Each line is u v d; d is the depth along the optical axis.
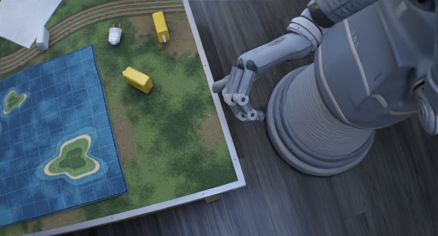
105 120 0.959
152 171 0.923
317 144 1.560
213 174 0.921
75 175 0.915
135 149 0.940
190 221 1.750
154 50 1.026
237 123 1.900
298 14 2.106
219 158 0.933
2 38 1.051
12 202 0.888
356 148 1.584
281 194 1.789
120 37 1.041
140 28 1.049
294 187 1.800
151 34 1.042
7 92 0.988
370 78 0.962
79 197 0.896
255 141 1.872
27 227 0.871
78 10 1.075
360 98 1.053
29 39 1.046
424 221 1.728
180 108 0.973
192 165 0.928
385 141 1.869
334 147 1.533
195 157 0.934
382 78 0.889
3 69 1.015
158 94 0.985
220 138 0.949
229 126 1.895
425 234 1.705
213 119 0.964
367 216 1.748
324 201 1.776
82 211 0.889
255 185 1.804
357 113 1.116
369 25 0.908
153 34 1.042
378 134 1.881
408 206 1.757
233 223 1.747
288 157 1.730
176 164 0.928
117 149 0.936
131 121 0.963
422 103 0.768
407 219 1.735
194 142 0.946
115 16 1.064
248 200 1.781
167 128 0.957
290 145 1.677
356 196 1.781
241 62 0.792
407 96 0.886
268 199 1.782
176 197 0.903
